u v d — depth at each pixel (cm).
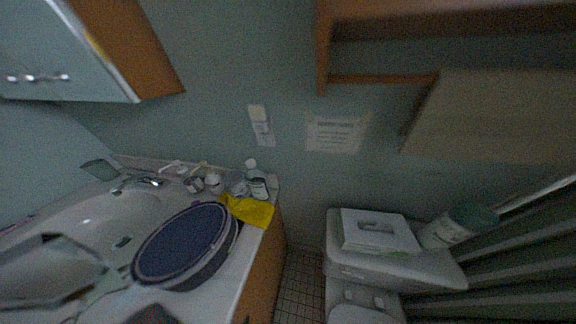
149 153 61.1
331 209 55.6
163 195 54.1
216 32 27.3
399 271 38.7
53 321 27.4
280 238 74.8
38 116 48.3
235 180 45.2
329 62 26.9
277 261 73.1
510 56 21.8
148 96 29.1
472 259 44.1
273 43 26.6
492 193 39.5
